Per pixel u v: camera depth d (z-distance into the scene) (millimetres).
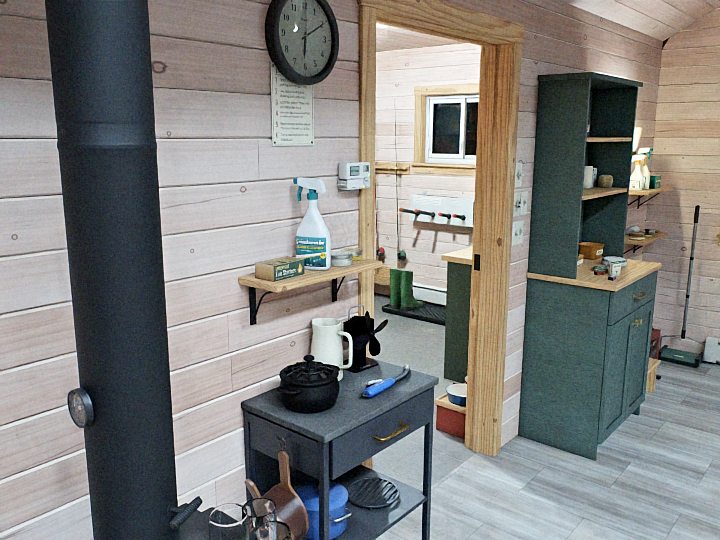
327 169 2008
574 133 2974
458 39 2616
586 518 2683
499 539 2541
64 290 1411
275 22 1722
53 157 1354
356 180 2049
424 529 2142
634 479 2990
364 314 2227
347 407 1814
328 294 2091
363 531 1926
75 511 1503
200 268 1685
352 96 2052
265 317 1888
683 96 4400
